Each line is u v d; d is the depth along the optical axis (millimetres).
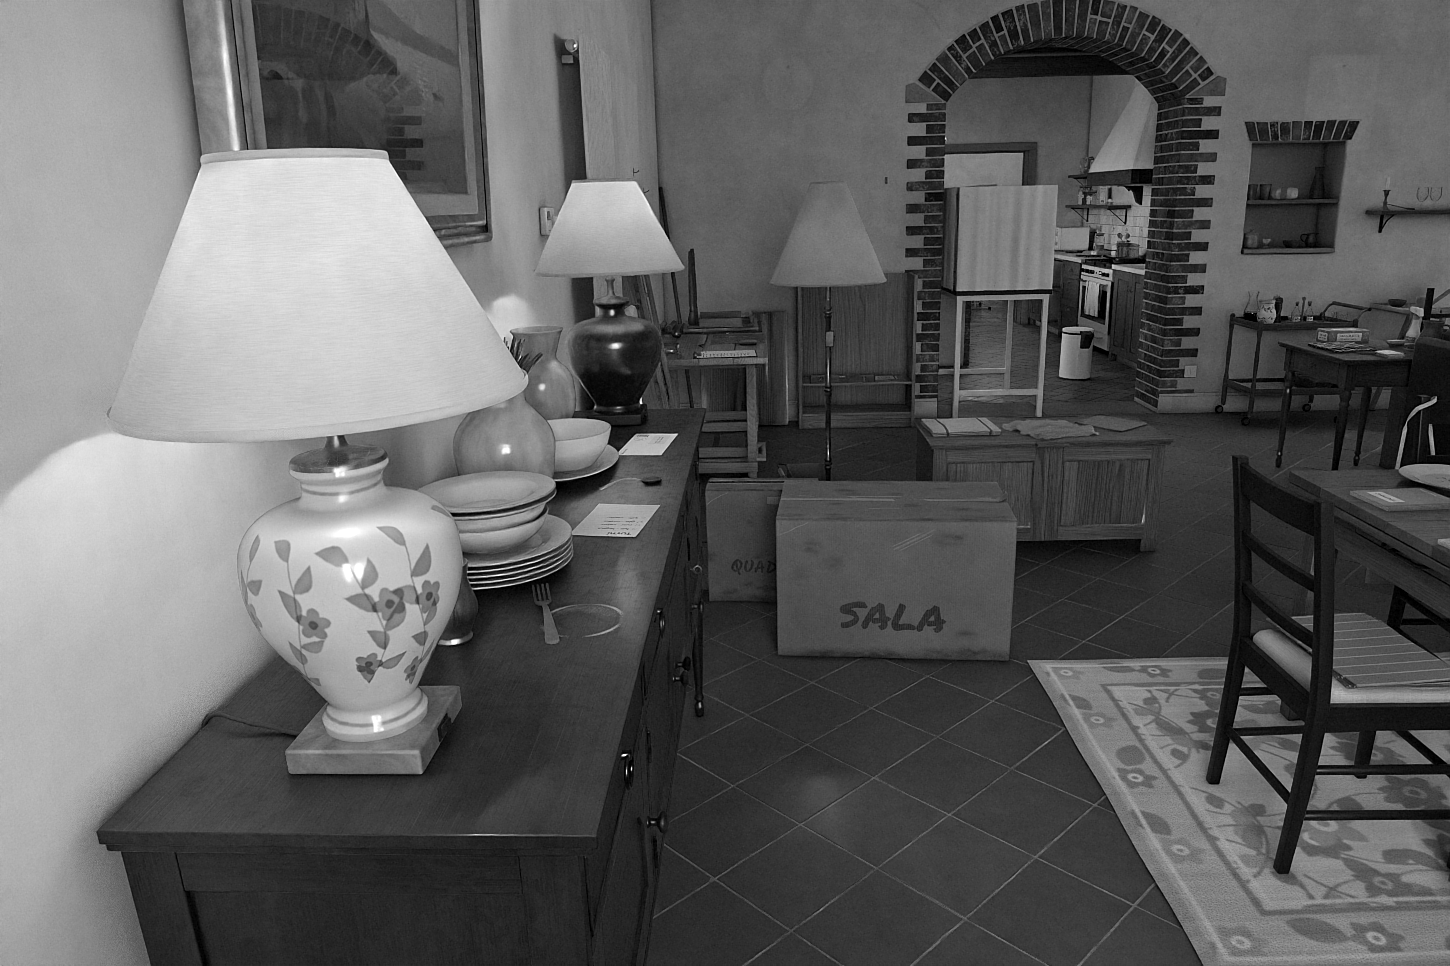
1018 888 2244
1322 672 2086
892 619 3358
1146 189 9707
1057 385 8148
